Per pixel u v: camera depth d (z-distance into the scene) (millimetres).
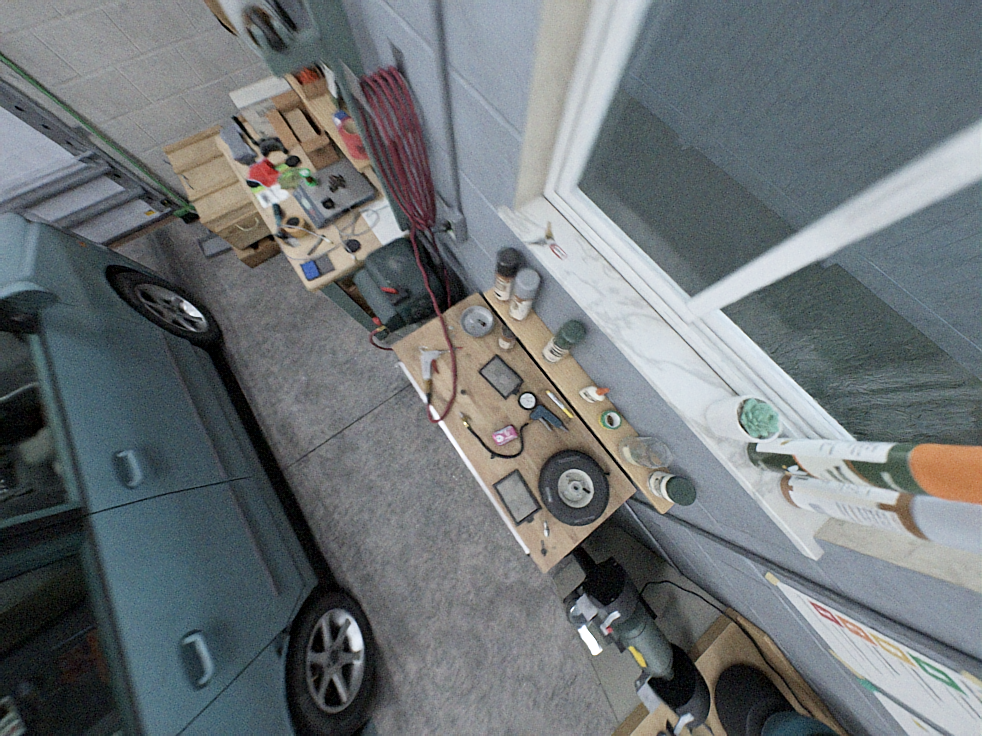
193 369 1585
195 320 1924
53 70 1565
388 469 1817
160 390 1320
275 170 1377
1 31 1404
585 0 334
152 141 1992
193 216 2292
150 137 1972
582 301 550
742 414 425
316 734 1038
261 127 1419
